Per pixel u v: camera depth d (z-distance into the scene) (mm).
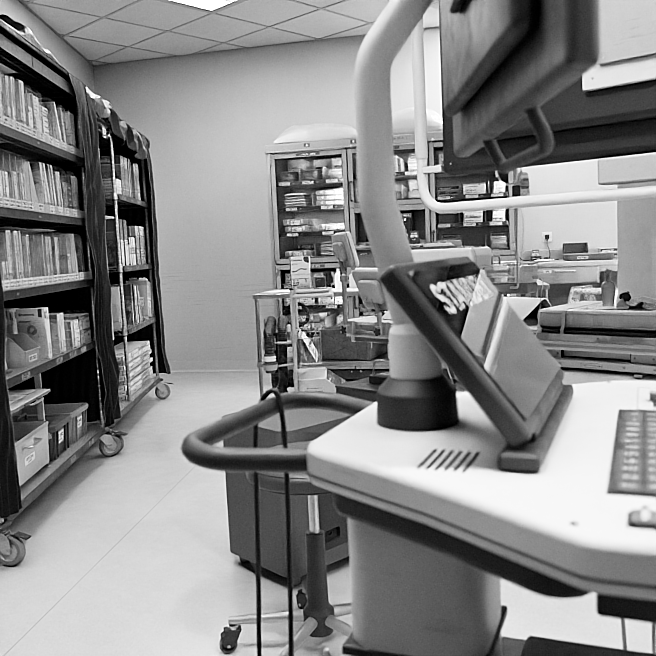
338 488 694
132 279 5694
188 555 2825
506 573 570
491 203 2308
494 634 801
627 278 3604
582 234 6335
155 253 5748
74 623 2329
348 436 760
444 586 746
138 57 6955
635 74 1909
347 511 722
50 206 3496
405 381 779
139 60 7036
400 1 748
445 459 659
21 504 2825
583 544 479
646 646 2046
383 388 795
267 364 3981
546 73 565
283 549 2477
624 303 2800
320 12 5878
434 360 782
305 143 6024
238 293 7097
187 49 6763
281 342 4066
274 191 6141
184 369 7308
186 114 7009
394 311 785
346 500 721
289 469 737
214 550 2863
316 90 6707
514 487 579
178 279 7219
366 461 670
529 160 742
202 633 2236
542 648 782
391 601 771
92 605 2447
